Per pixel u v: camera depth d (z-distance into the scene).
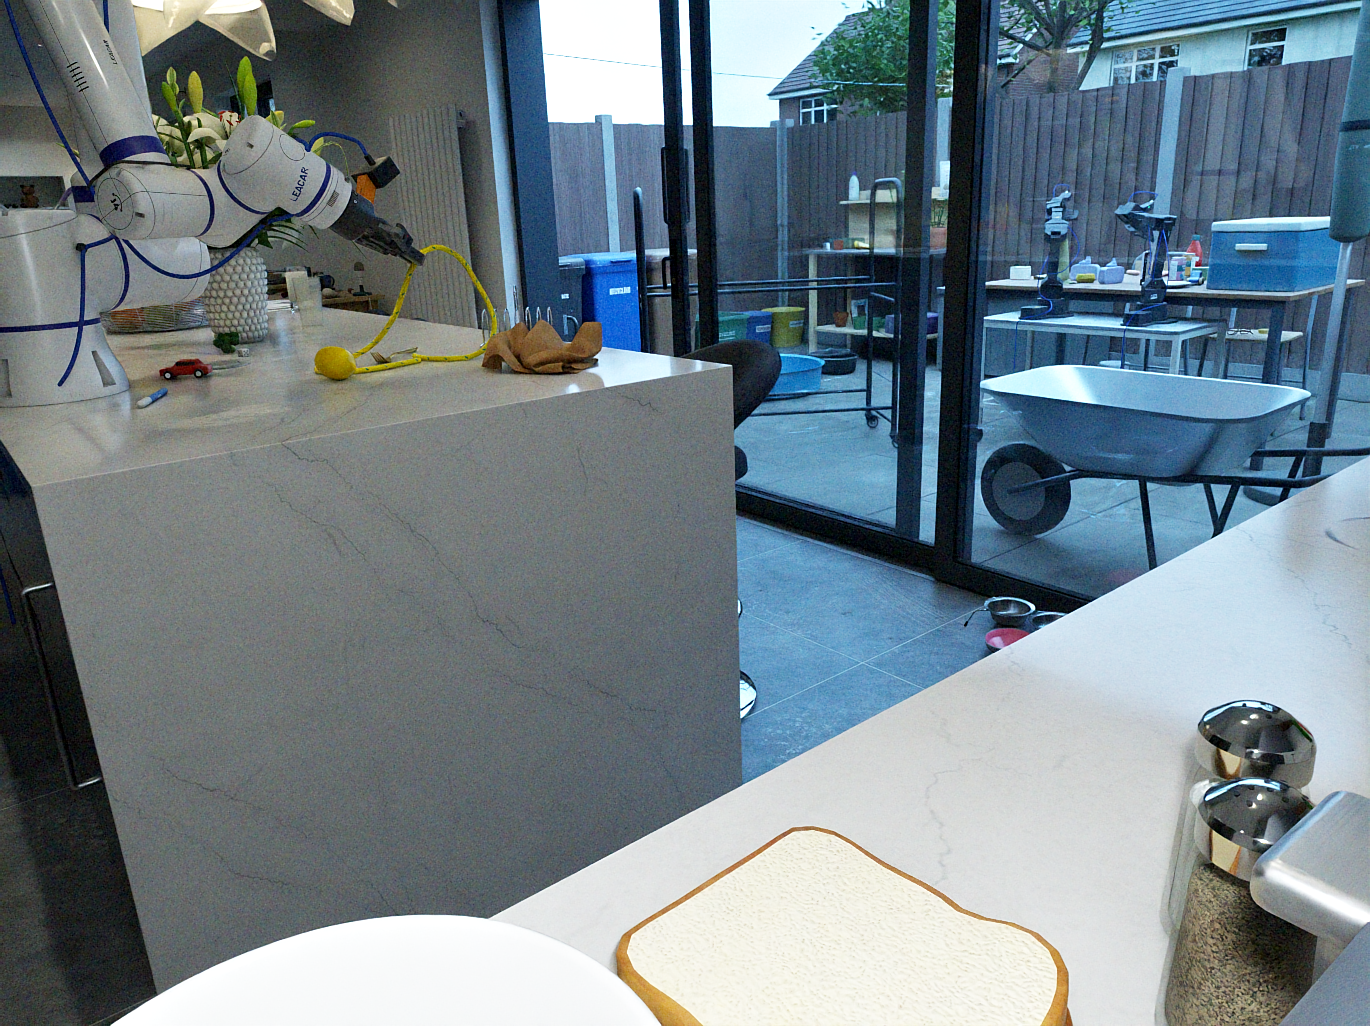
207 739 1.168
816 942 0.303
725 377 1.579
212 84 7.445
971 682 0.516
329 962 0.257
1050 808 0.407
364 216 1.570
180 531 1.101
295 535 1.185
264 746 1.215
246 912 1.245
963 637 2.680
